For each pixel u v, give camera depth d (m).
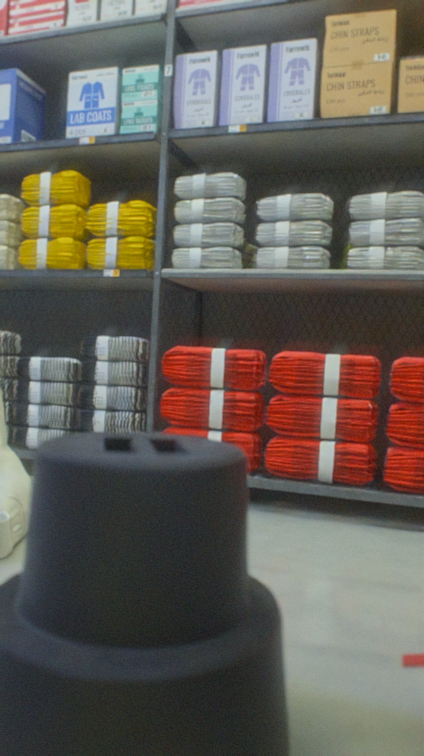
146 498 0.618
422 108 1.785
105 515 0.617
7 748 0.592
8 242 2.302
